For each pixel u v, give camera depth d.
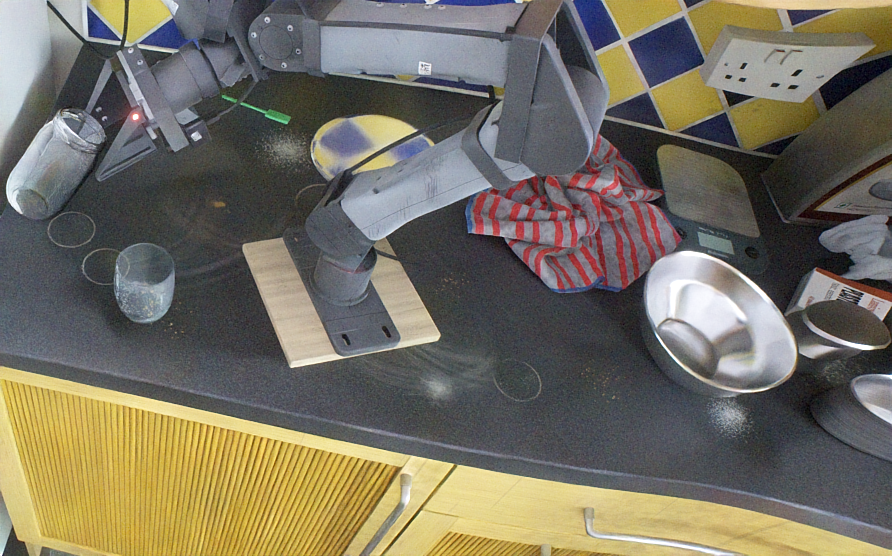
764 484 0.730
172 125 0.760
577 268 0.926
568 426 0.792
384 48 0.633
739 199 0.979
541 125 0.572
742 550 0.842
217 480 1.029
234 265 0.944
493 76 0.586
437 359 0.852
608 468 0.757
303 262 0.916
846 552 0.781
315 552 1.136
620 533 0.817
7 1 1.029
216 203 1.014
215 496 1.067
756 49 0.920
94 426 0.997
